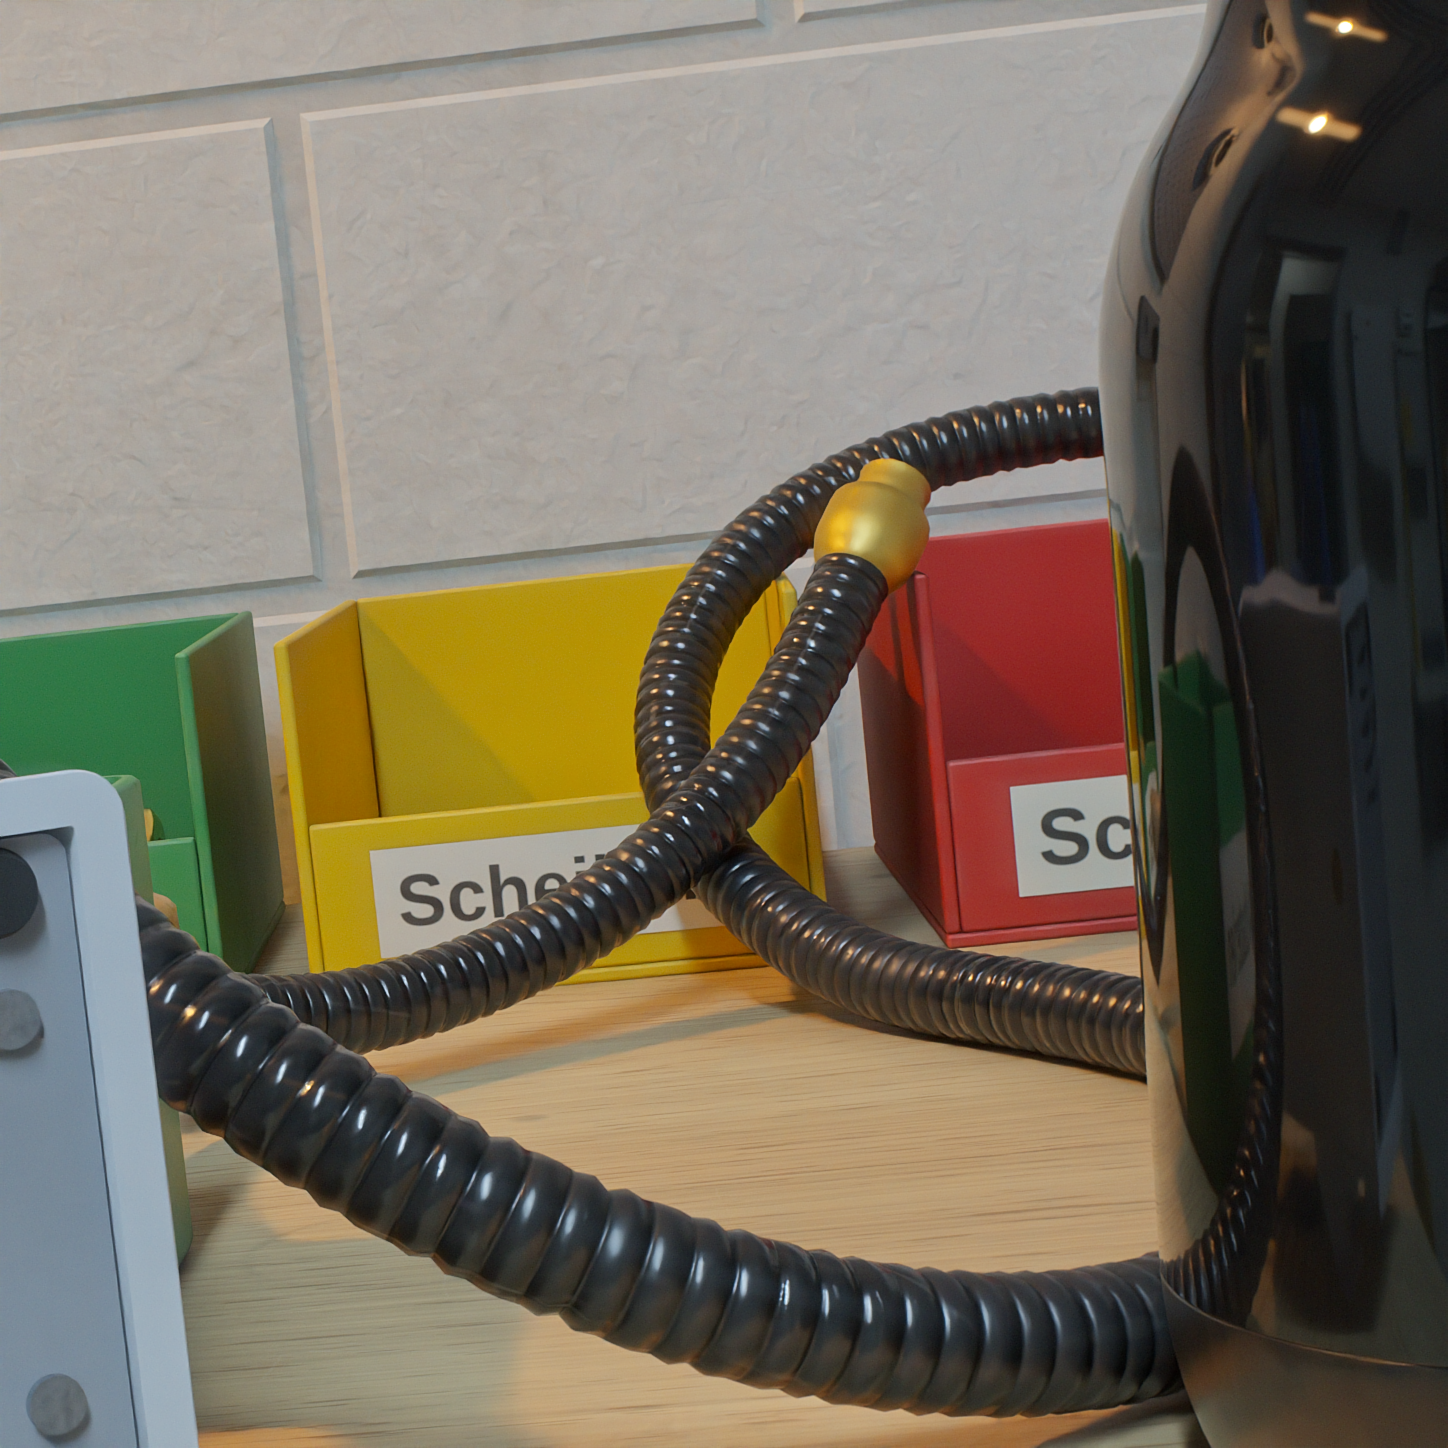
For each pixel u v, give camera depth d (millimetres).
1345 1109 328
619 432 924
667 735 724
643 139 914
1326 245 318
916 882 788
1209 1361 354
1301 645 325
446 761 903
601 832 737
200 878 750
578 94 915
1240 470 328
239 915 794
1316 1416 337
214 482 938
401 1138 367
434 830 742
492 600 896
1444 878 318
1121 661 360
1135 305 343
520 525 930
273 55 922
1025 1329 379
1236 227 327
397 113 920
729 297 917
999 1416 384
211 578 941
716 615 749
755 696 701
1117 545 355
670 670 737
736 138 912
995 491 916
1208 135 336
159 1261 322
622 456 925
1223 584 333
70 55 928
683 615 748
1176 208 337
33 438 941
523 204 920
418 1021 645
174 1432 324
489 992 654
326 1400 443
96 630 908
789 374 918
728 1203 526
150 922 379
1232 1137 343
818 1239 497
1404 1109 324
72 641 909
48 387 939
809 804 732
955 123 905
